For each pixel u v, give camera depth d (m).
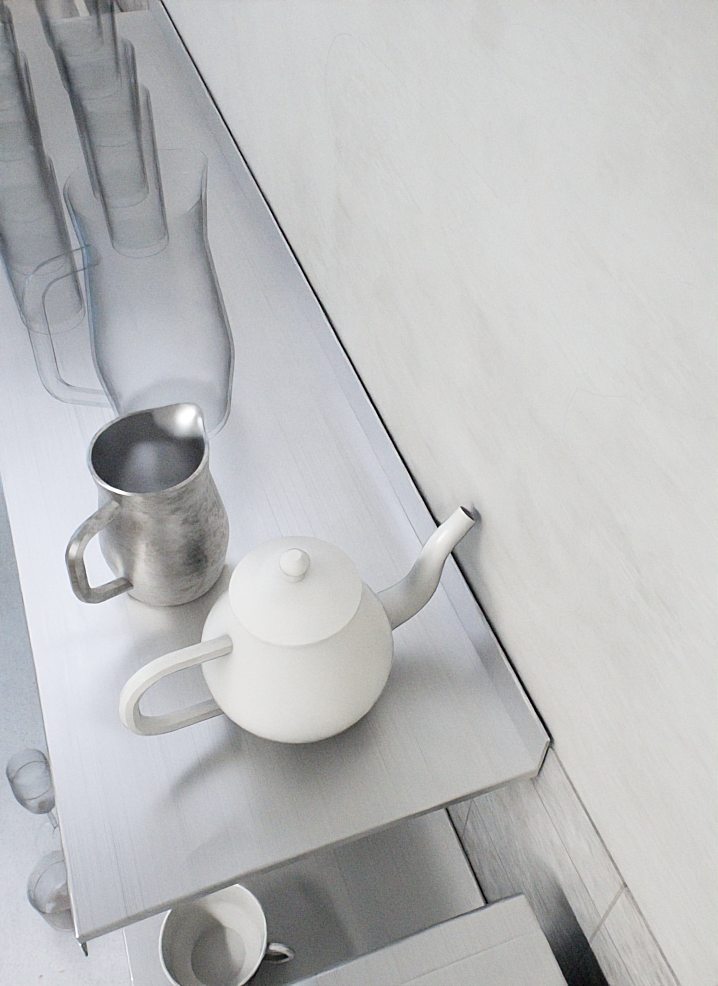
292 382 0.880
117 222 1.027
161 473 0.726
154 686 0.679
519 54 0.454
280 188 0.932
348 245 0.772
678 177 0.367
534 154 0.462
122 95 1.189
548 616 0.579
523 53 0.451
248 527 0.771
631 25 0.373
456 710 0.673
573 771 0.604
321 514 0.782
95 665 0.688
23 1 1.503
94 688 0.677
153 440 0.690
